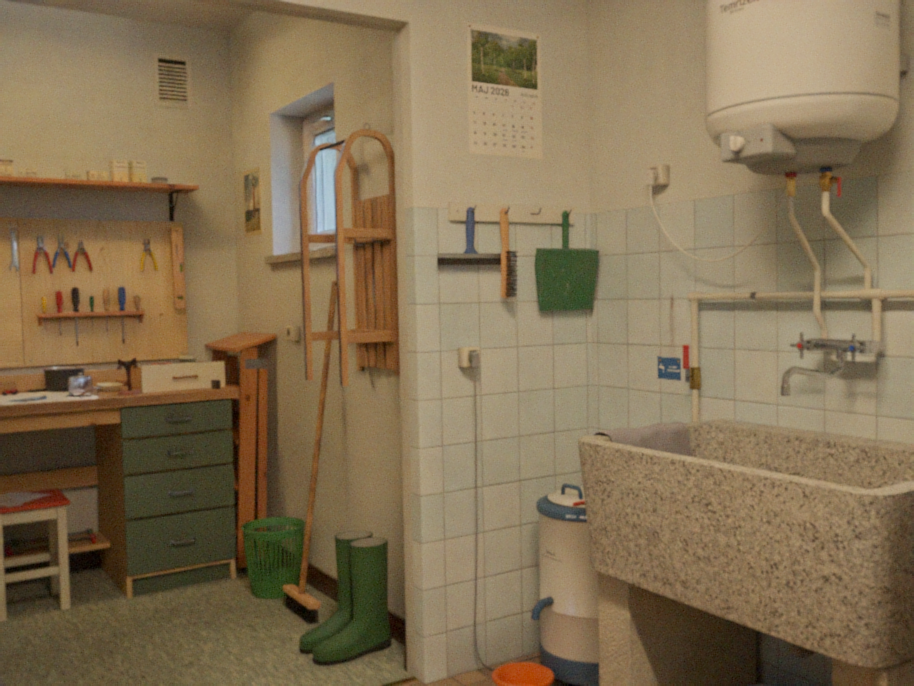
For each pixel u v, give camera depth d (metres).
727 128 2.149
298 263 3.963
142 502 3.848
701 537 2.074
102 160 4.285
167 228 4.432
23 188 4.109
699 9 2.770
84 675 3.063
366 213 3.340
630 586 2.379
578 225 3.211
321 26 3.653
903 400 2.273
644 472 2.208
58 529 3.702
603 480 2.341
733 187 2.692
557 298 3.114
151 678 3.026
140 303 4.376
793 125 2.042
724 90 2.135
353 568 3.172
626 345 3.109
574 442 3.234
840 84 1.996
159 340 4.429
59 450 4.226
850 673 1.831
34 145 4.127
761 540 1.929
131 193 4.360
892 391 2.297
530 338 3.115
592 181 3.218
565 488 2.929
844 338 2.405
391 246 3.190
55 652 3.270
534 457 3.141
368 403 3.452
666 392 2.960
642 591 2.402
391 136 3.204
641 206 3.018
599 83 3.164
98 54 4.260
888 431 2.311
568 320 3.201
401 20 2.810
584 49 3.200
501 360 3.053
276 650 3.245
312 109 4.098
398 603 3.320
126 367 3.862
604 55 3.136
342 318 3.085
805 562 1.840
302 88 3.840
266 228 4.268
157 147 4.418
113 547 4.047
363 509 3.530
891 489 1.746
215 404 4.002
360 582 3.164
